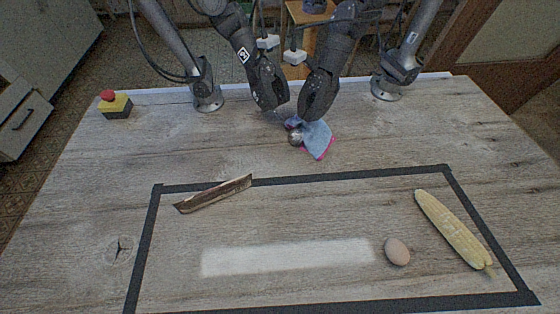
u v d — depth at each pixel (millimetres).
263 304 419
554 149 1478
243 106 743
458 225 457
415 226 501
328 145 628
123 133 678
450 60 1174
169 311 414
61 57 1816
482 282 435
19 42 1497
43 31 1675
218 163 609
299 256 467
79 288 438
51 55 1727
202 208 533
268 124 693
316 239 487
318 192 554
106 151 638
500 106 1514
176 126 693
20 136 1432
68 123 1675
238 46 547
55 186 573
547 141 1519
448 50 1123
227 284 439
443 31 1066
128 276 449
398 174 581
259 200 543
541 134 1556
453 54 1145
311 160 611
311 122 610
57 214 528
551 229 494
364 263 458
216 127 688
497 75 1285
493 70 1253
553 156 1445
